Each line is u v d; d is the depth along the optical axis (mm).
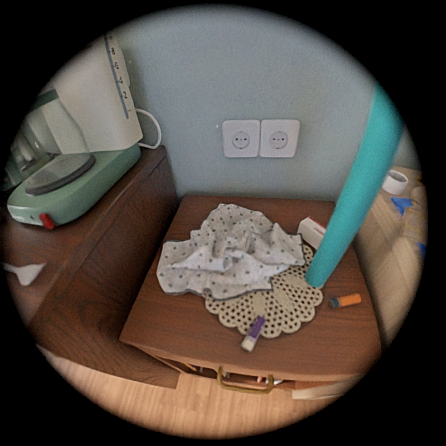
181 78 353
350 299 262
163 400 665
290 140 389
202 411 630
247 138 410
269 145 405
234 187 512
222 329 269
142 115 419
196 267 329
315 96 331
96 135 323
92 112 292
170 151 472
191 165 489
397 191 281
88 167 287
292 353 235
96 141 332
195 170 498
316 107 344
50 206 227
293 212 432
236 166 468
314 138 386
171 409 639
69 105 289
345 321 254
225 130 401
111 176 301
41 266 188
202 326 274
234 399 654
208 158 467
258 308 284
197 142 443
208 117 399
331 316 262
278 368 224
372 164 150
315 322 260
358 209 182
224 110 383
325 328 252
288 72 313
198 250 318
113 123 303
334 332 246
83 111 294
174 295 314
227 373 518
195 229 398
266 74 323
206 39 299
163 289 324
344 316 259
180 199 579
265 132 388
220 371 274
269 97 350
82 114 298
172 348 255
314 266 274
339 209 201
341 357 221
